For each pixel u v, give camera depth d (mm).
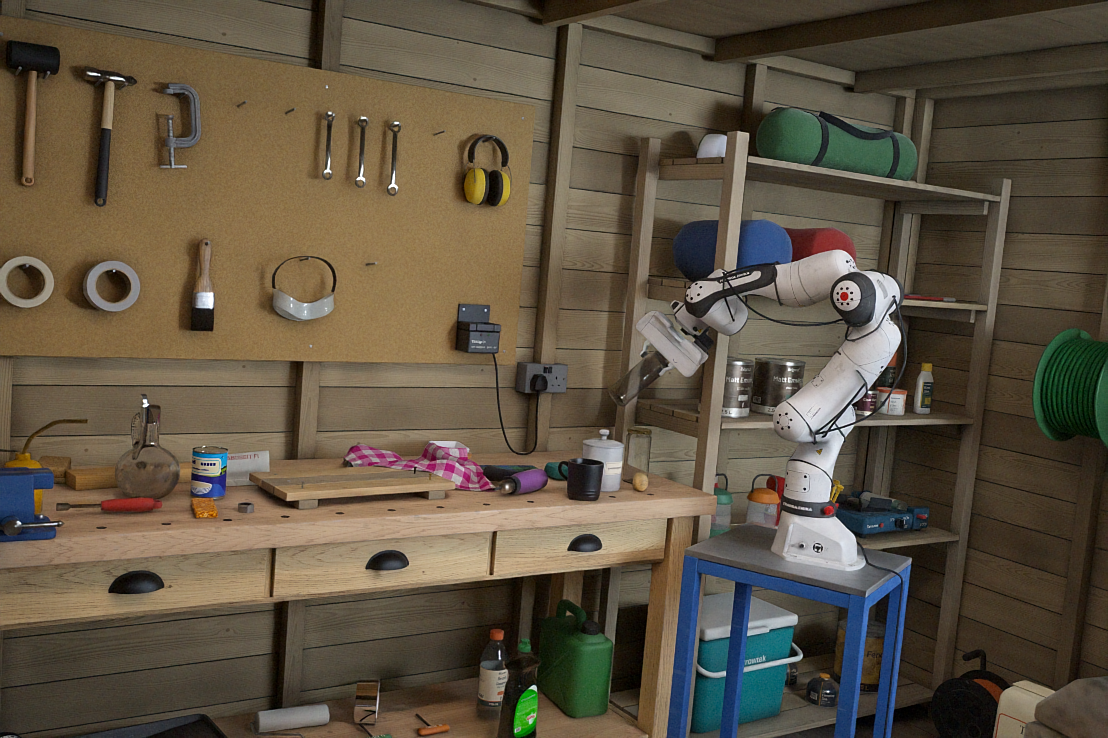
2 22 2382
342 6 2801
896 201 3988
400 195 2933
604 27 3234
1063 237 3550
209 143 2649
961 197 3585
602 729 2931
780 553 2654
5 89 2401
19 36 2402
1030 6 2545
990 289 3659
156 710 2822
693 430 3187
